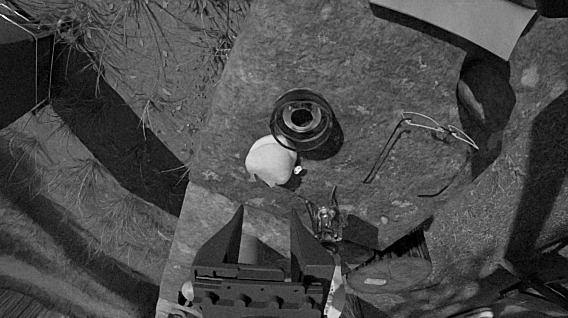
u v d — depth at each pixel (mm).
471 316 2940
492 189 1282
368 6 228
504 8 185
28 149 1393
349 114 315
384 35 246
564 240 1696
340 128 329
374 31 245
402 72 270
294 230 200
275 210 452
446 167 355
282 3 236
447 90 276
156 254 2229
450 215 1503
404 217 440
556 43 206
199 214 484
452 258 1888
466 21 205
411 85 279
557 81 233
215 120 338
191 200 457
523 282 1619
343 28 247
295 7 238
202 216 487
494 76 221
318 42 260
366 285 1255
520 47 217
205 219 493
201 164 394
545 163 1134
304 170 383
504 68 240
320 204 431
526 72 234
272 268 150
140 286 2896
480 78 225
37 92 901
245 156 375
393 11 227
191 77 1046
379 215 440
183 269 686
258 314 138
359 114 313
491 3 185
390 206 422
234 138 355
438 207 416
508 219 1512
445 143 327
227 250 163
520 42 213
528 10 181
